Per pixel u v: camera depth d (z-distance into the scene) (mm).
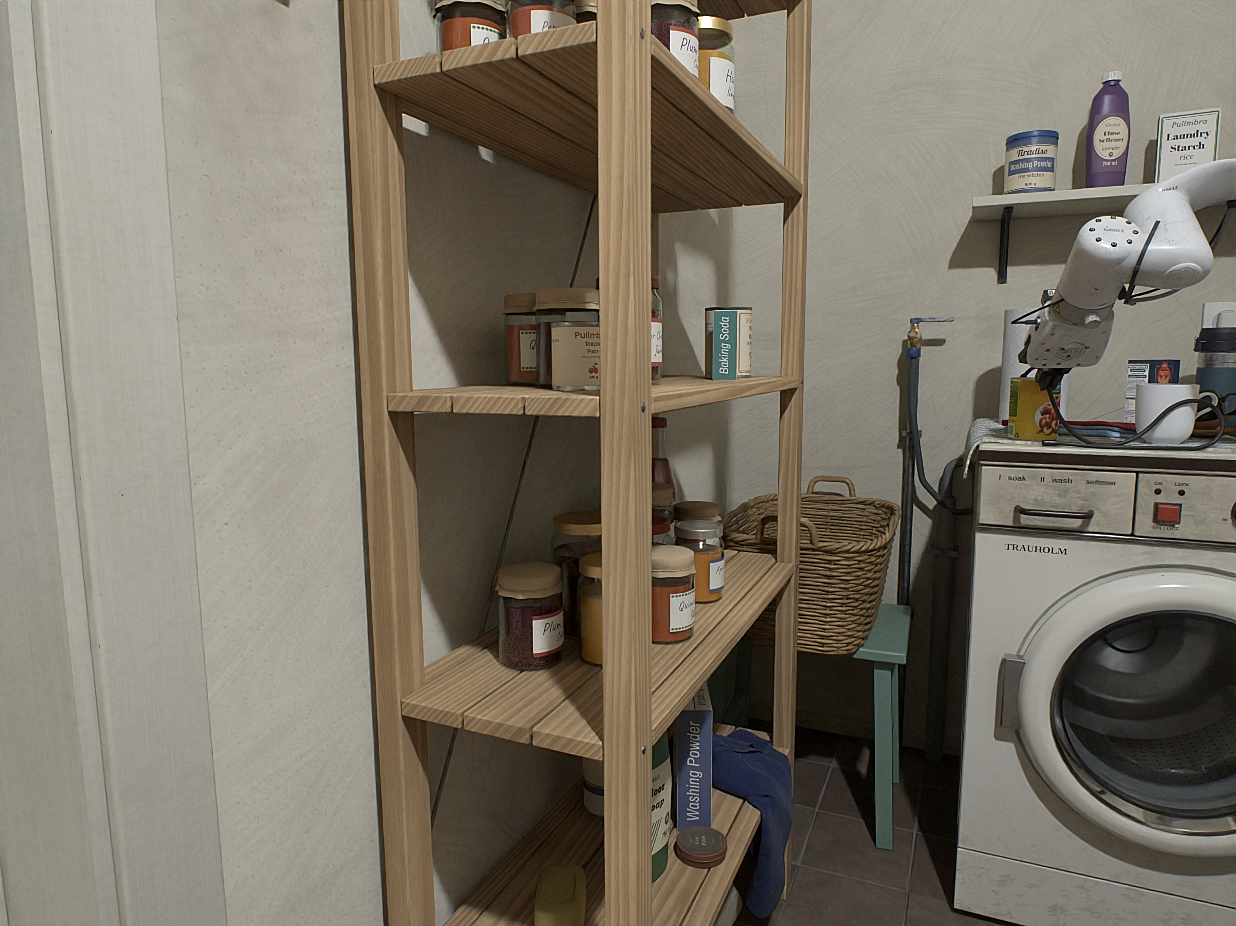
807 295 1961
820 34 1874
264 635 714
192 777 636
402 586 809
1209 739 1482
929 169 1811
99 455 555
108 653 568
